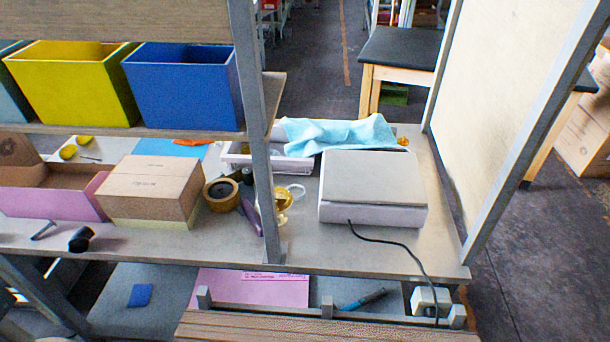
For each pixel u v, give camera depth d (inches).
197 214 38.56
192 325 31.11
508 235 75.46
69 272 66.21
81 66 21.15
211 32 18.70
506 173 25.37
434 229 36.56
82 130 24.11
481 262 70.31
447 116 41.61
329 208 35.34
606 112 80.88
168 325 53.40
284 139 48.08
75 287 67.23
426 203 33.97
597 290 65.26
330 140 45.04
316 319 31.49
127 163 37.49
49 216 37.90
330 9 205.59
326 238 35.84
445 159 41.60
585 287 65.77
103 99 22.65
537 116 21.85
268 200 27.32
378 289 57.57
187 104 22.34
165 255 34.49
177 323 53.62
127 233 36.70
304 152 44.14
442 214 38.16
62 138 106.24
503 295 64.75
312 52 155.61
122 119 23.63
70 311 49.06
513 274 68.11
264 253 34.33
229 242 35.62
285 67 143.72
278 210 36.98
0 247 35.69
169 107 22.62
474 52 34.38
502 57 28.55
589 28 18.03
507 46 27.80
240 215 38.45
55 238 36.32
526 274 68.07
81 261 69.31
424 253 34.26
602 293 64.78
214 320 31.41
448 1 174.19
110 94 22.34
